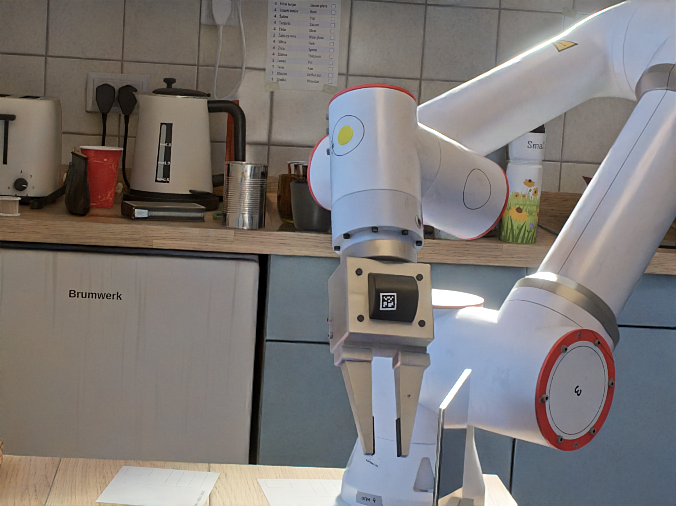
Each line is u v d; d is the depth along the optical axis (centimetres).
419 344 138.8
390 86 144.8
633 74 176.4
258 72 338.5
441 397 160.7
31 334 280.5
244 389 284.6
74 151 293.3
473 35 341.0
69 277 279.8
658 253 286.1
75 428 283.1
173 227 279.0
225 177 282.8
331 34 338.6
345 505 167.3
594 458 293.9
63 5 333.8
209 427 284.9
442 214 150.2
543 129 285.6
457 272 287.8
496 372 154.9
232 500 166.7
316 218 282.6
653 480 295.3
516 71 171.4
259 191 282.0
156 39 336.1
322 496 170.1
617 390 292.7
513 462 293.0
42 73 335.1
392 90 144.7
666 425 294.2
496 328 158.0
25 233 277.1
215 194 339.3
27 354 280.9
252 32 337.4
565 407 154.3
